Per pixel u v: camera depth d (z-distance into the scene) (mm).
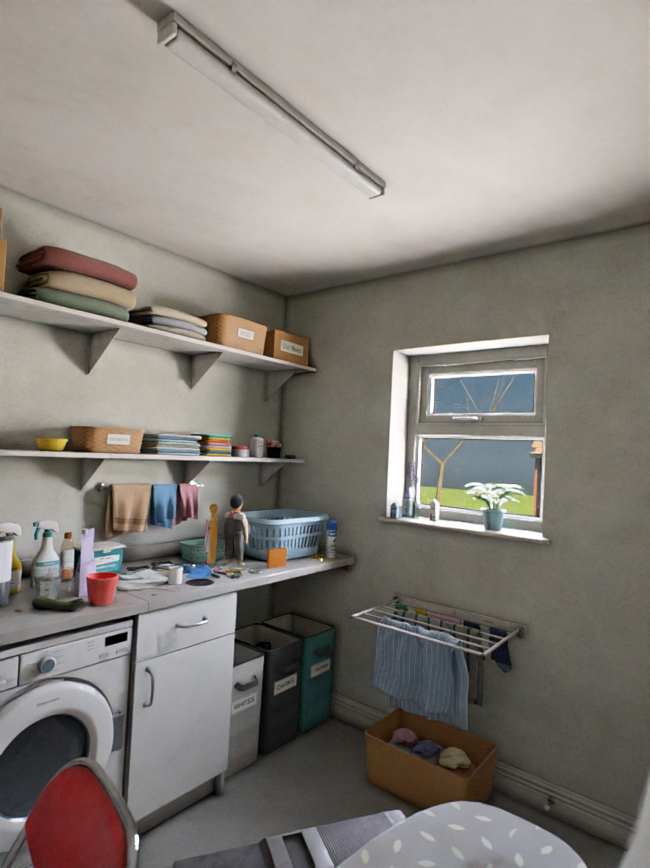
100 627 1769
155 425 2608
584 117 1472
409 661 2238
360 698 2818
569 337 2253
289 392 3281
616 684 2067
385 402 2826
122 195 2069
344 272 2825
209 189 1987
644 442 2055
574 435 2217
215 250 2599
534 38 1206
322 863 1247
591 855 1966
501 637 2175
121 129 1634
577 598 2174
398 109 1476
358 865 747
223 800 2173
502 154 1668
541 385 2512
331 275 2882
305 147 1597
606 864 1925
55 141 1717
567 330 2259
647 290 2078
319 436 3106
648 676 2002
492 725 2365
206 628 2104
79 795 1040
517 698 2303
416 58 1284
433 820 848
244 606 3096
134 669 1864
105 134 1664
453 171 1781
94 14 1199
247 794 2218
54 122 1614
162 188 1997
